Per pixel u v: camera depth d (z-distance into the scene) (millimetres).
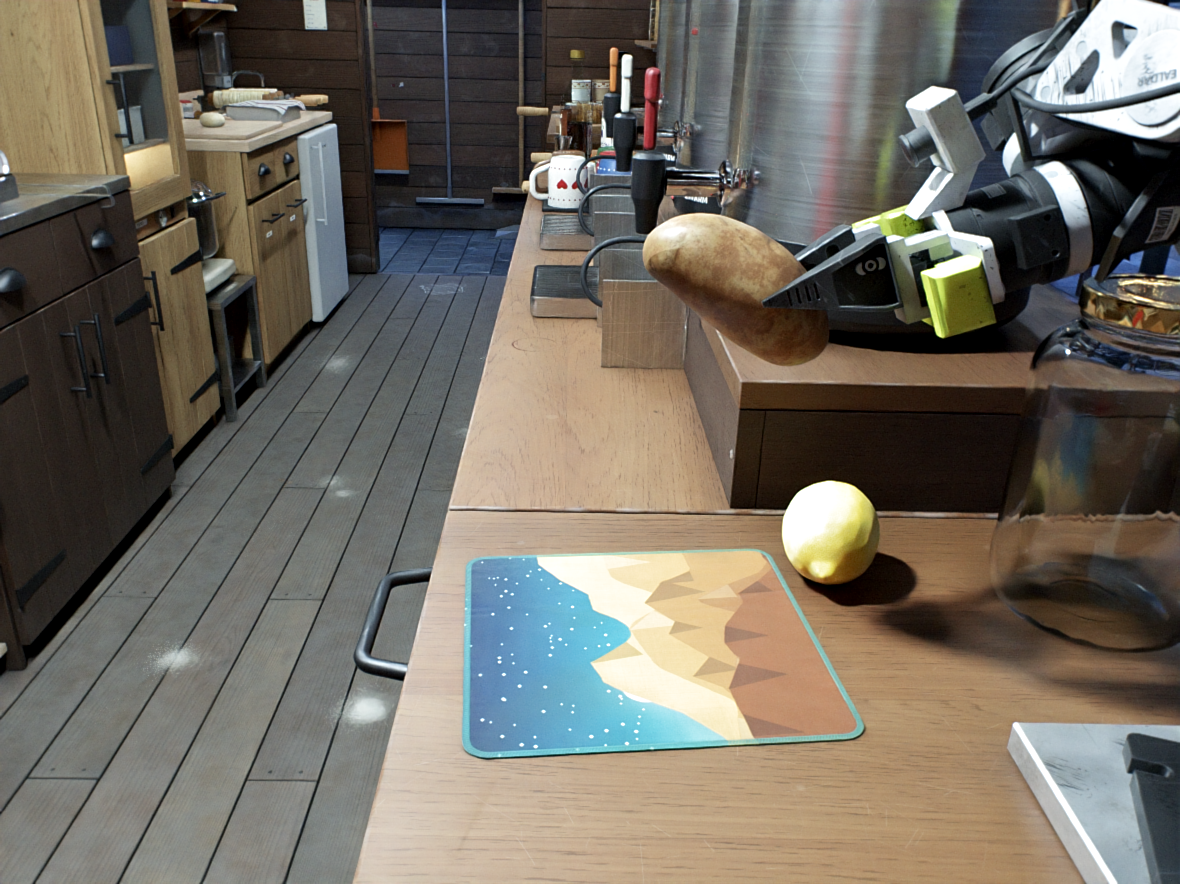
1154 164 437
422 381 3714
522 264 1408
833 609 586
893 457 691
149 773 1758
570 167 1785
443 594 590
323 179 4058
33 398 2004
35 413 2016
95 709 1915
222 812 1677
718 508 706
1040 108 418
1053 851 416
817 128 691
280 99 4205
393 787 440
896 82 657
